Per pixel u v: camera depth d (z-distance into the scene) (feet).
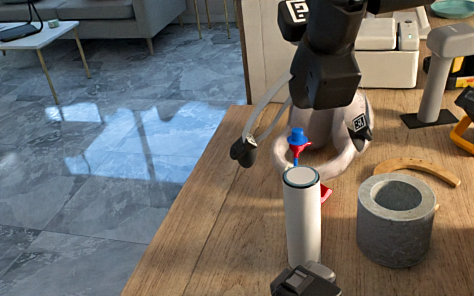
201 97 9.264
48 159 7.863
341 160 2.434
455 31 2.724
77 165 7.593
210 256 2.238
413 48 3.288
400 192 2.144
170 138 8.004
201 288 2.076
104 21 11.409
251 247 2.258
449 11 4.825
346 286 1.995
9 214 6.661
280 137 2.707
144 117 8.797
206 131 8.071
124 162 7.509
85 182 7.142
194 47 11.833
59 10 11.461
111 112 9.143
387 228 1.940
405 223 1.900
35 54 12.816
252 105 3.543
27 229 6.324
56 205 6.718
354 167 2.720
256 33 3.268
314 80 1.378
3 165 7.862
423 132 2.955
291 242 2.006
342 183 2.604
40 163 7.780
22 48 9.097
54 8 11.588
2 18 12.080
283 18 1.553
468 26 2.754
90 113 9.212
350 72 1.330
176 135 8.070
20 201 6.905
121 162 7.519
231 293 2.033
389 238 1.964
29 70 11.761
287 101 1.665
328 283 1.663
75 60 12.015
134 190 6.817
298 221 1.908
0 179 7.493
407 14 4.753
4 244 6.111
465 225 2.223
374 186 2.103
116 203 6.597
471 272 1.984
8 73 11.747
